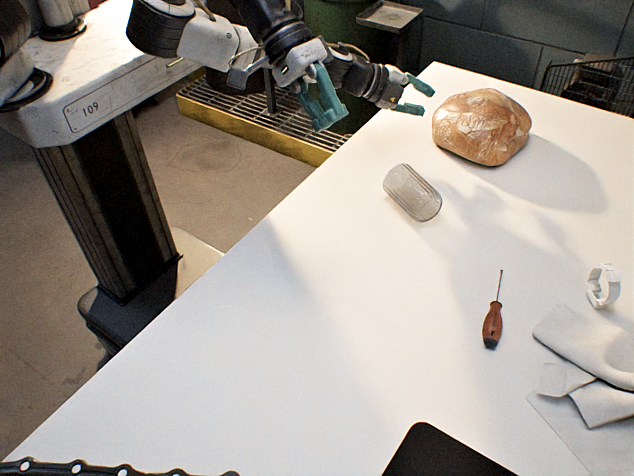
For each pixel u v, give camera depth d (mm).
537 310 801
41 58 919
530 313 798
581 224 925
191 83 2605
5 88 805
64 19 962
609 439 657
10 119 851
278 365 751
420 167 1050
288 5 658
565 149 1077
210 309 823
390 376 733
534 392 706
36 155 1196
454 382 723
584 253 878
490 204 969
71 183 1197
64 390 1587
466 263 872
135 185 1356
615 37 1814
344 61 932
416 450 655
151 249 1505
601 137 1102
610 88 1665
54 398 1569
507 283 839
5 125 884
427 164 1056
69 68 888
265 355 763
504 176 1023
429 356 752
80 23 1000
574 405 690
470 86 1259
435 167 1049
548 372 717
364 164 1063
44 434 688
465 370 735
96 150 1215
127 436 684
